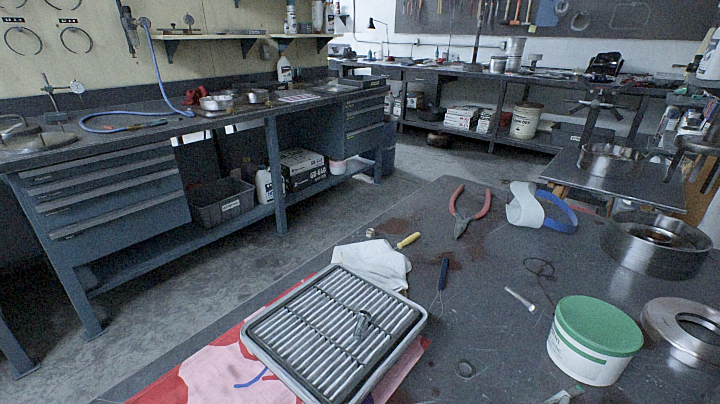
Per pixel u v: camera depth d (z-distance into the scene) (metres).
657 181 1.079
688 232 0.667
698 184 1.000
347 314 0.475
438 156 3.786
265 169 2.254
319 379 0.387
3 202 1.732
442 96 5.137
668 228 0.700
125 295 1.789
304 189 2.518
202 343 0.486
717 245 1.113
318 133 2.655
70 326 1.602
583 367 0.427
